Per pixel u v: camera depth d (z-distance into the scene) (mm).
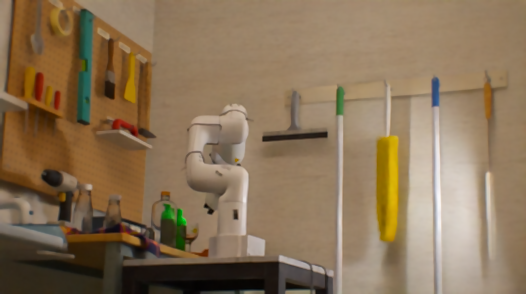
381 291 3200
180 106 3661
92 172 3255
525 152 3128
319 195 3362
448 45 3311
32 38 2912
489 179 3097
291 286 2665
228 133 2763
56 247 2342
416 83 3307
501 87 3198
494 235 3043
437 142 3163
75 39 3208
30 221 2535
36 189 2947
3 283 2807
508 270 3062
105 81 3305
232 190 2616
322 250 3311
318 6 3536
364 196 3299
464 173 3187
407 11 3398
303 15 3551
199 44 3693
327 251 3303
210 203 3000
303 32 3535
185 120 3638
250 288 2721
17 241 2233
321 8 3530
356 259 3257
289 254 3353
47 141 3018
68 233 2773
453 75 3264
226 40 3651
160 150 3649
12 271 2849
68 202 2866
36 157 2957
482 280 3085
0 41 2864
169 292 3495
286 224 3383
